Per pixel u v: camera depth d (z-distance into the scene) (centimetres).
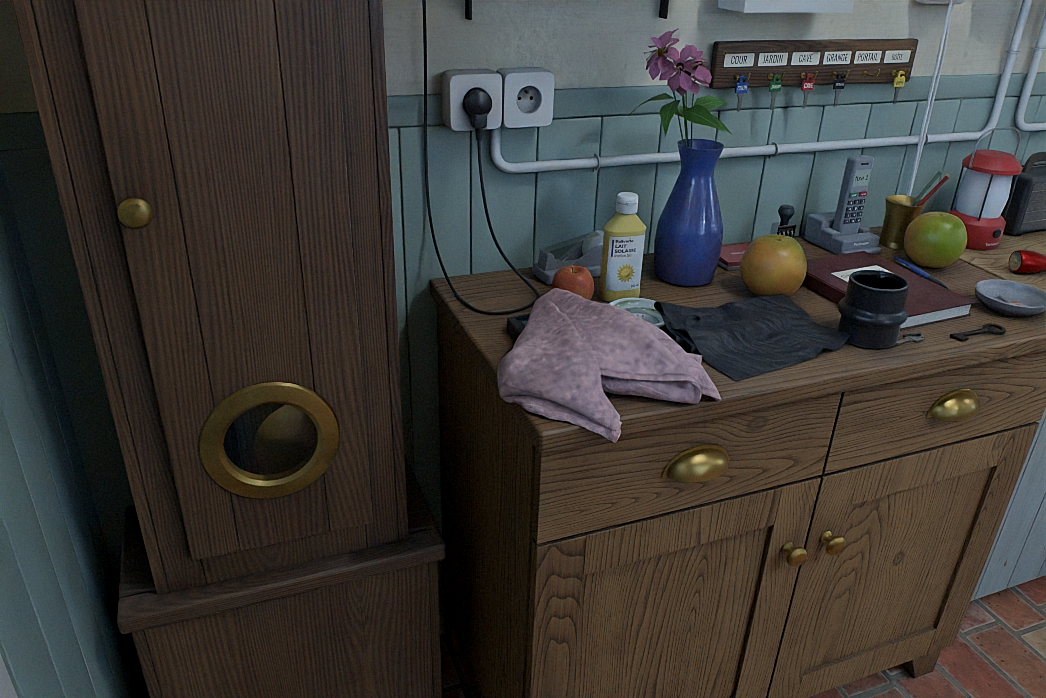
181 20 81.1
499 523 117.7
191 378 98.5
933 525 138.2
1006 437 132.9
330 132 91.5
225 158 88.6
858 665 148.8
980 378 123.0
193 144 86.8
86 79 81.8
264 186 91.5
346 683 130.7
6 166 103.5
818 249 148.8
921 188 164.0
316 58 87.4
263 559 116.3
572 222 137.9
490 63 121.4
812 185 153.3
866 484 124.4
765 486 115.6
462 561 143.8
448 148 124.1
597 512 105.4
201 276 93.4
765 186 149.3
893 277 114.2
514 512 109.9
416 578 126.0
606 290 124.1
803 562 122.1
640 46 129.0
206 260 92.8
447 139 123.4
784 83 138.9
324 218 95.6
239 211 91.7
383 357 108.7
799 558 121.1
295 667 125.1
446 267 133.0
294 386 103.7
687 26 130.4
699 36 131.9
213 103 85.7
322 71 88.2
